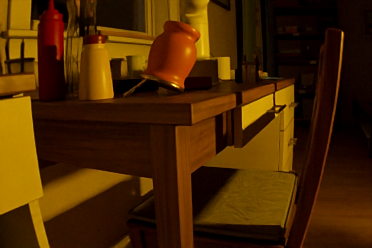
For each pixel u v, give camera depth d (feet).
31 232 1.177
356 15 12.404
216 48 7.232
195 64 2.660
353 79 13.039
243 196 2.487
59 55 1.747
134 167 1.485
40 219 1.192
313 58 12.836
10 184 0.991
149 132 1.385
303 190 1.762
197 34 1.687
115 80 2.097
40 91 1.746
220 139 1.879
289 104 4.354
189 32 1.652
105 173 3.755
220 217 2.130
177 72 1.649
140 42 4.144
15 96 1.080
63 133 1.677
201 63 2.663
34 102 1.695
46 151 1.780
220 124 1.869
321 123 1.659
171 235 1.418
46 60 1.702
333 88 1.600
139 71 3.604
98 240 3.593
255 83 2.854
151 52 1.668
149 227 2.217
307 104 12.920
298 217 1.791
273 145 3.963
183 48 1.624
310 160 1.720
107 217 3.777
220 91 1.836
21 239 1.243
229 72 4.426
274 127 3.923
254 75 2.846
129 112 1.325
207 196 2.534
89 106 1.423
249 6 8.399
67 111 1.498
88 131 1.583
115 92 2.113
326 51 1.587
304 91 12.774
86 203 3.423
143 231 2.306
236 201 2.396
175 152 1.337
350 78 13.101
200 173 3.144
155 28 5.175
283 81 3.602
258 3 11.642
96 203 3.588
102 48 1.591
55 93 1.751
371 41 12.301
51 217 2.903
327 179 6.726
